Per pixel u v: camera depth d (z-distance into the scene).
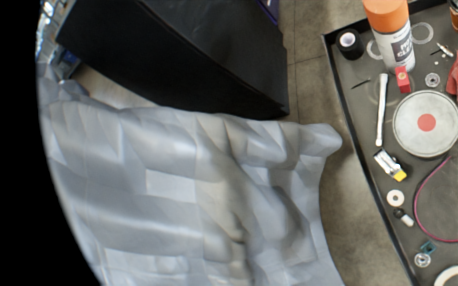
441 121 0.430
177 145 0.475
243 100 1.054
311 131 1.029
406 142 0.416
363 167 0.483
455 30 0.629
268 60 1.168
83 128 0.212
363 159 0.513
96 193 0.190
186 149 0.499
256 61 1.044
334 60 0.612
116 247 0.173
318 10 1.655
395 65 0.541
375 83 0.589
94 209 0.154
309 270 0.834
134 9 0.387
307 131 1.011
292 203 0.914
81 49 0.315
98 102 0.401
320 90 1.441
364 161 0.514
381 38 0.446
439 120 0.431
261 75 1.067
